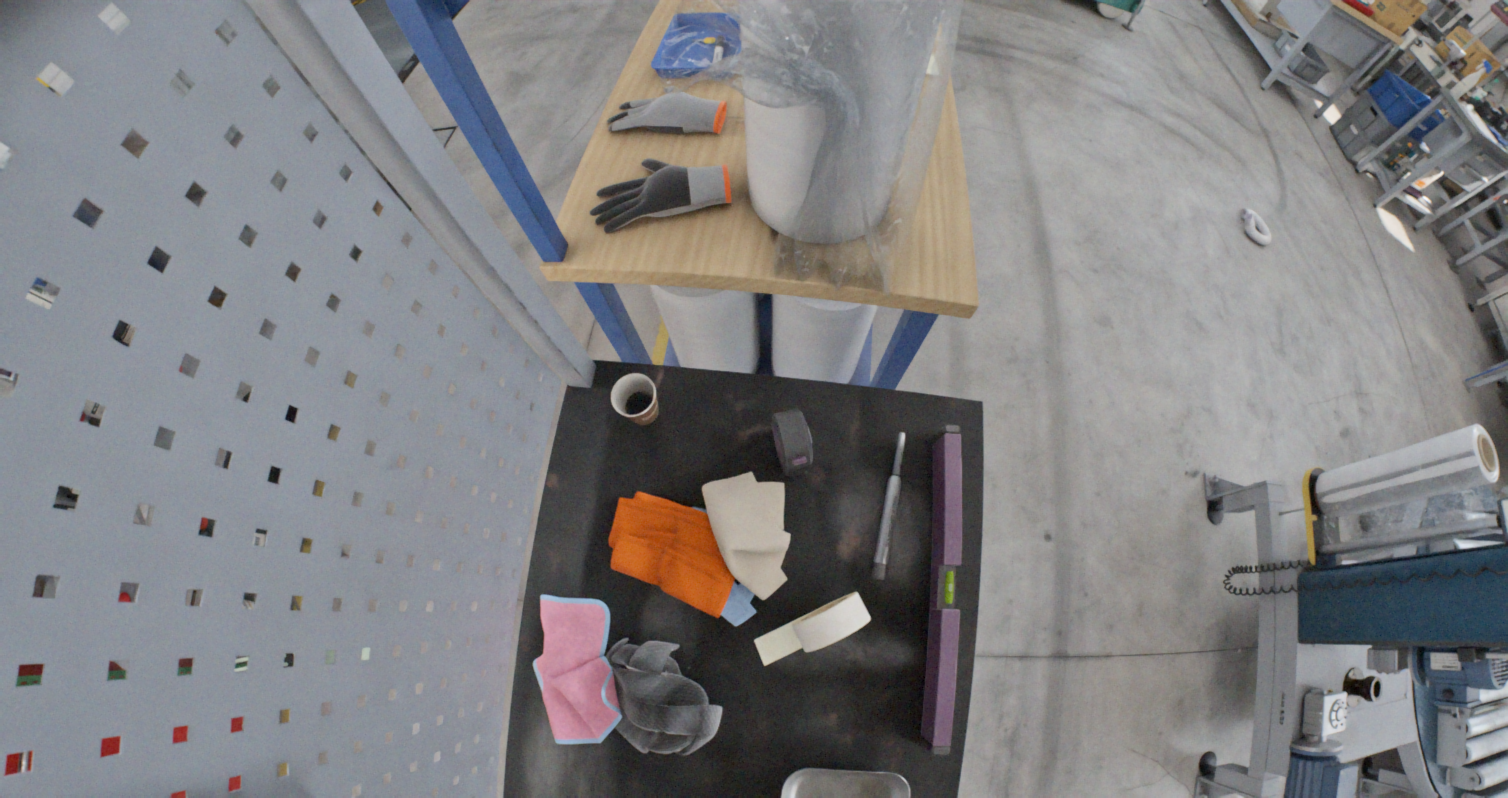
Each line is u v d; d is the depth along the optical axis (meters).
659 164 0.753
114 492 0.124
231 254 0.173
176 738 0.869
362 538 0.301
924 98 0.832
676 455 0.660
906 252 0.724
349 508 0.288
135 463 0.134
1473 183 1.493
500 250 0.413
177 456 0.157
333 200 0.234
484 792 0.457
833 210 0.647
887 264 0.718
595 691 0.564
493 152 0.500
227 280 0.174
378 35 2.469
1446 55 1.674
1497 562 0.478
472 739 0.443
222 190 0.158
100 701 0.107
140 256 0.124
